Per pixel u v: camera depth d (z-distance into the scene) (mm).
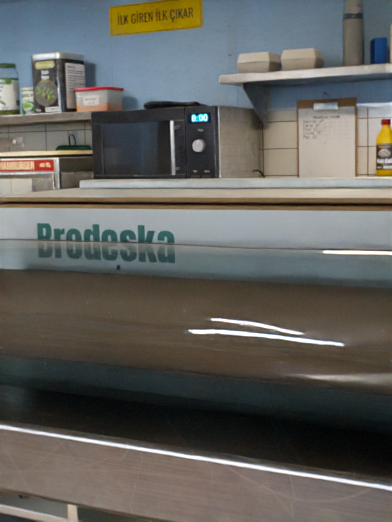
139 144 2890
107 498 308
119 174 2940
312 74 2719
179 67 3239
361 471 268
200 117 2765
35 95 3281
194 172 2799
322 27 2970
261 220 362
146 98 3319
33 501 3122
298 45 3017
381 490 261
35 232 418
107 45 3371
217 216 372
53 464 318
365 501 263
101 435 309
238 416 326
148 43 3287
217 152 2769
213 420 322
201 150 2758
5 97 3376
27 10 3525
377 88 2908
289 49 3034
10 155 3016
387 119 2742
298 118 3036
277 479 276
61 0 3444
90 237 403
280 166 3095
